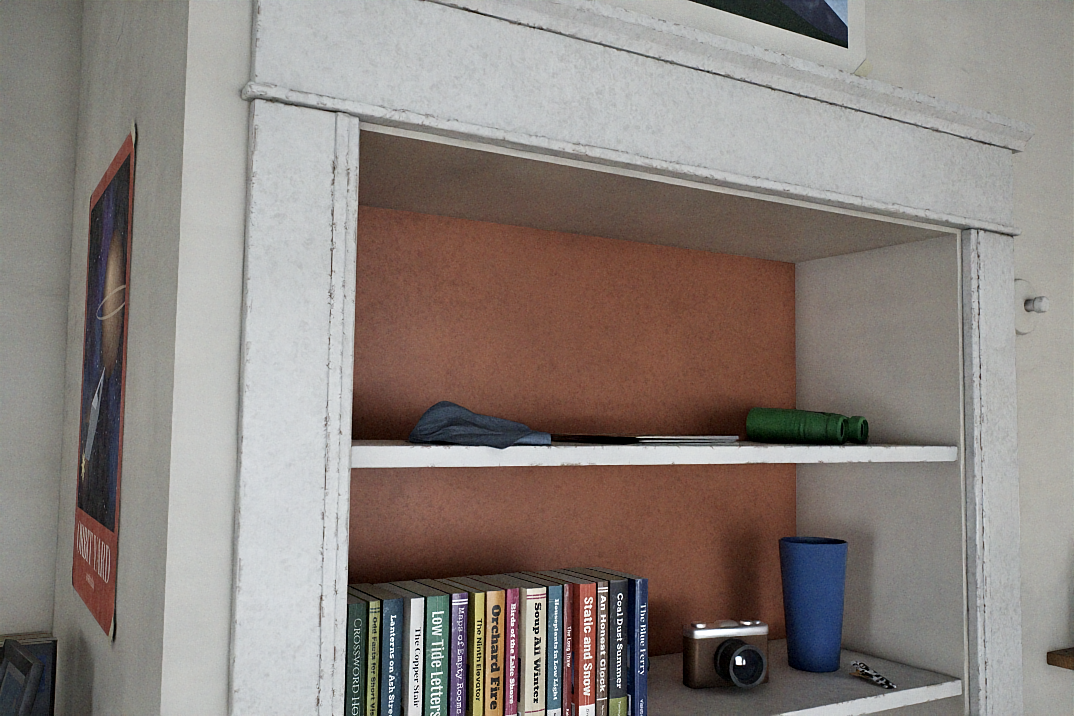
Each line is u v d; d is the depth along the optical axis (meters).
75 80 1.795
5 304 1.717
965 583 1.436
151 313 1.001
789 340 1.736
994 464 1.455
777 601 1.687
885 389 1.570
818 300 1.702
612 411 1.531
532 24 1.071
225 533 0.898
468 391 1.403
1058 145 1.621
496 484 1.418
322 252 0.939
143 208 1.079
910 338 1.534
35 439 1.729
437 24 1.016
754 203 1.290
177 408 0.882
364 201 1.311
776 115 1.262
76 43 1.799
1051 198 1.602
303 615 0.910
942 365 1.482
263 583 0.893
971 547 1.433
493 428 1.116
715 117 1.207
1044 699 1.519
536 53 1.077
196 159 0.902
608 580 1.187
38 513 1.725
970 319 1.452
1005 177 1.508
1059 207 1.613
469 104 1.030
